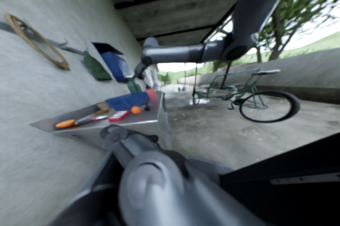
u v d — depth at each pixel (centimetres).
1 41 28.7
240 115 142.0
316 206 12.0
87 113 51.7
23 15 34.9
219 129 115.5
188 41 295.2
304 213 13.2
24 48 33.3
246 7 15.5
